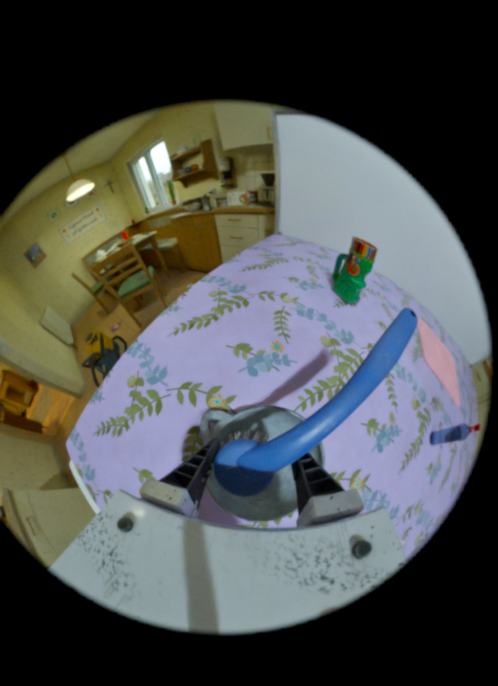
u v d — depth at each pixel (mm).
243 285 374
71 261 1321
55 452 902
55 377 876
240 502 139
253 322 309
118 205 1266
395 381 197
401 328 66
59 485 628
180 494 50
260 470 72
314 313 302
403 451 130
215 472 82
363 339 254
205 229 1123
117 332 1548
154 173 806
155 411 251
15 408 1072
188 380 270
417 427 136
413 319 62
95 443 232
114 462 212
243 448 83
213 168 613
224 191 884
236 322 315
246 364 268
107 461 213
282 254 452
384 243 258
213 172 656
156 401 260
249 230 813
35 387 1474
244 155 422
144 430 237
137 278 1213
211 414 176
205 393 255
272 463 70
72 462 213
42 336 911
